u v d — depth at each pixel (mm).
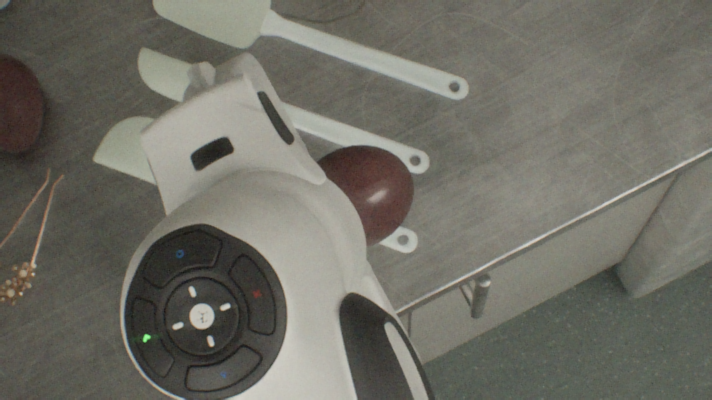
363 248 863
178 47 1387
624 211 1732
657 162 1356
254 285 705
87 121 1375
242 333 704
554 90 1371
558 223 1347
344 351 747
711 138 1359
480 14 1387
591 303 2250
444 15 1387
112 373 1330
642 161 1357
